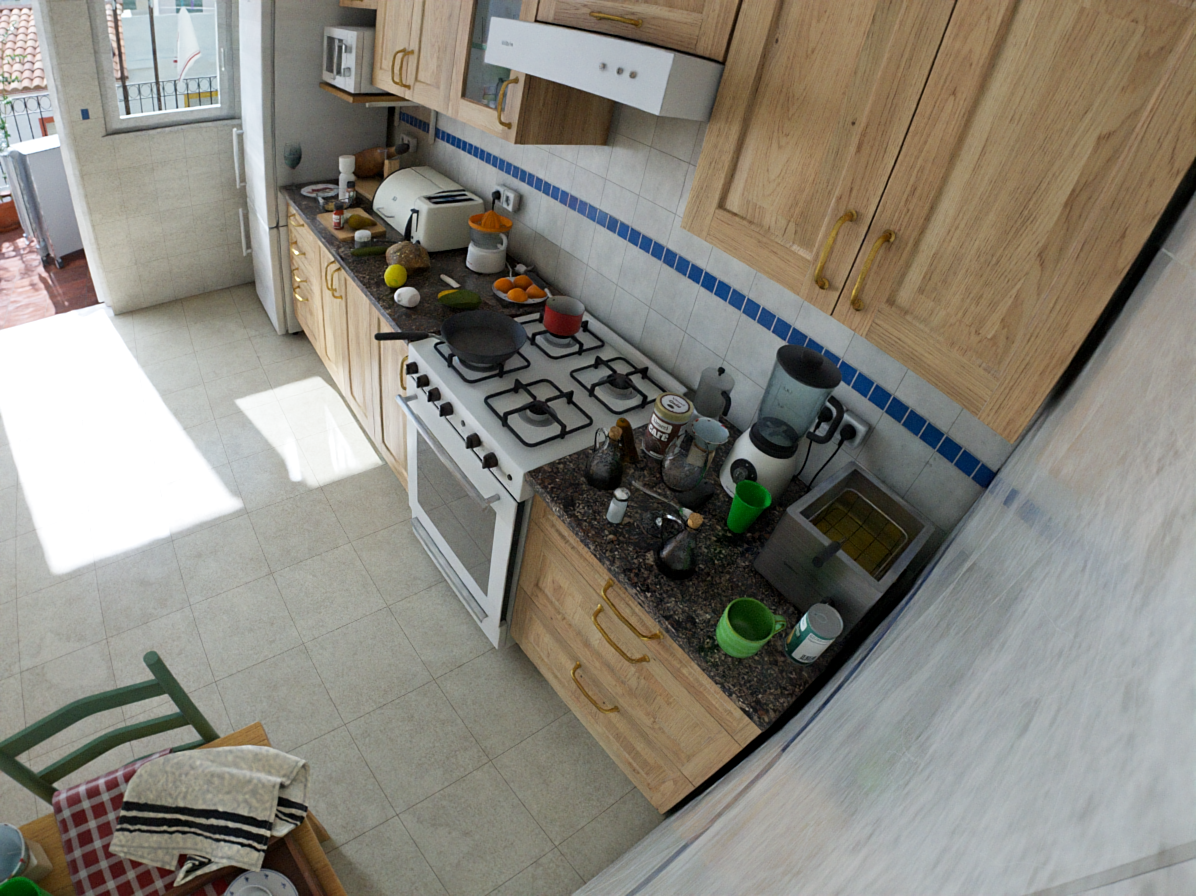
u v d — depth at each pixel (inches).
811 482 54.23
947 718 6.31
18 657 53.41
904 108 27.65
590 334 71.58
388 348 73.34
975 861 2.93
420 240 79.72
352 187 90.32
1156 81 17.70
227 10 90.81
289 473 89.67
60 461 78.28
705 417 58.26
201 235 117.50
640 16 39.01
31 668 53.11
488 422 55.70
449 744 62.91
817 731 17.94
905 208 29.91
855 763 8.83
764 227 38.35
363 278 72.29
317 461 93.12
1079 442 11.96
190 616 66.15
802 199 35.06
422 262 74.56
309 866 27.47
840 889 4.43
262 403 100.88
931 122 26.79
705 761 45.83
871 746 8.90
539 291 74.57
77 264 127.05
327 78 85.24
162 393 96.75
